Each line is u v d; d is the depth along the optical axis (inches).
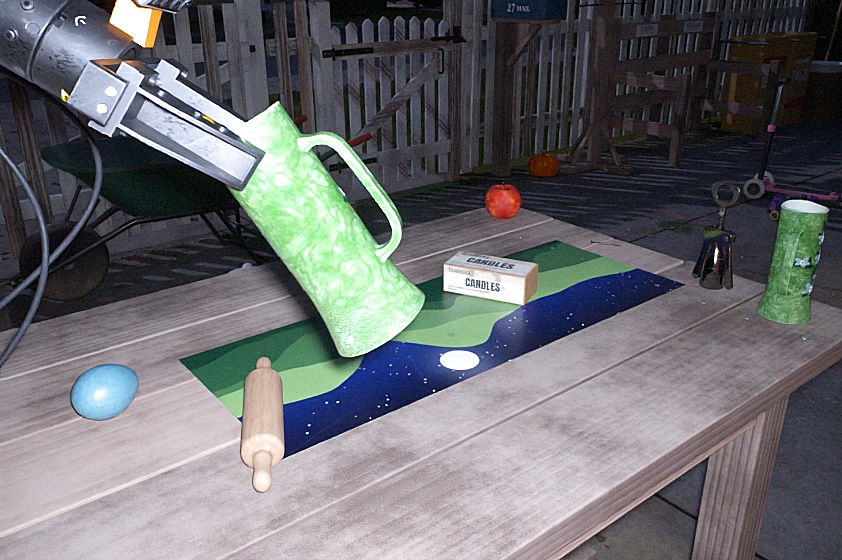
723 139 231.57
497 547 24.25
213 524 25.38
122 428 30.82
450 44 172.93
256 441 27.40
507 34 177.15
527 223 55.66
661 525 70.20
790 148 219.04
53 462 28.70
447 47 172.64
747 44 229.42
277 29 146.91
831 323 39.45
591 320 39.96
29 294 122.67
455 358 36.14
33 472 28.13
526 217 57.03
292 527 25.52
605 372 34.81
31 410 32.16
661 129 201.16
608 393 33.07
